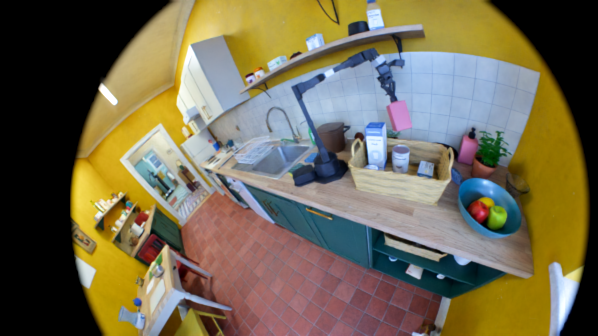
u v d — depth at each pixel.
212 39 0.597
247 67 0.866
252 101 1.162
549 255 0.158
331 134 0.794
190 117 1.202
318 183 0.739
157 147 2.718
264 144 1.479
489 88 0.324
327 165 0.696
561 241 0.124
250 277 1.480
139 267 1.013
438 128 0.617
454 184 0.517
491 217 0.323
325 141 0.858
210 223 2.412
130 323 0.427
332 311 1.095
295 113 1.059
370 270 1.251
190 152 2.056
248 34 0.608
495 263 0.290
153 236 1.169
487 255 0.311
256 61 0.795
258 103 1.150
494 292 0.375
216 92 0.870
